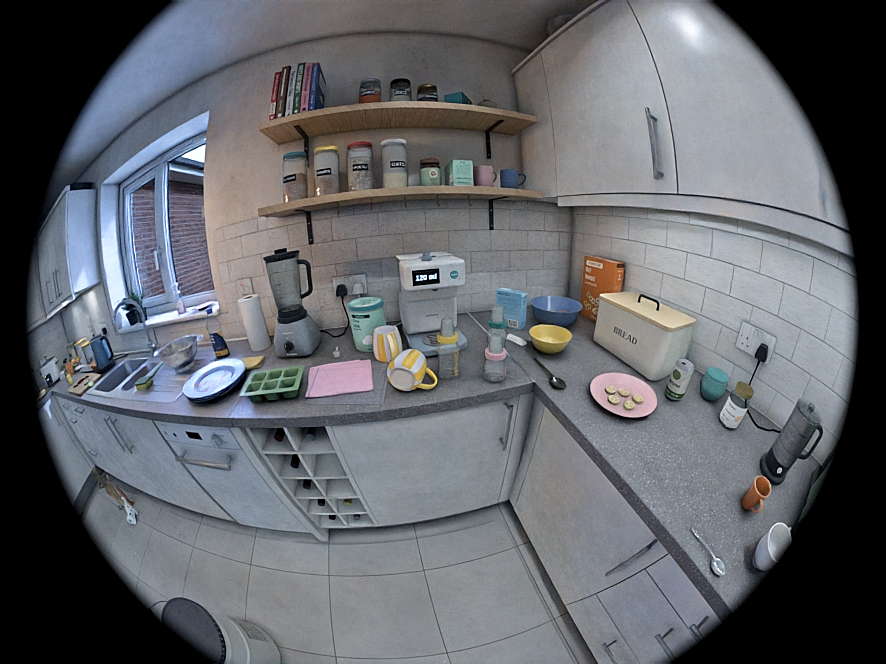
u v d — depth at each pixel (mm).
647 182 466
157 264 865
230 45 366
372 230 1017
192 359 738
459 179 852
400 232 1047
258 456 602
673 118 303
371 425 656
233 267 902
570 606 394
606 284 953
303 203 733
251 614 301
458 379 717
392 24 613
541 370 730
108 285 616
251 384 611
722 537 111
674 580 136
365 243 1029
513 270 1223
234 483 619
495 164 1036
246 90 614
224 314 953
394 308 1153
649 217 728
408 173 975
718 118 185
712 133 222
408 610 544
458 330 968
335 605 514
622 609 204
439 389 676
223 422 507
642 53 262
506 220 1130
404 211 1020
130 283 828
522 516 843
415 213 1033
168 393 544
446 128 929
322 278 1032
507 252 1184
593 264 1008
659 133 366
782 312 240
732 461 235
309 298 1045
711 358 522
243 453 585
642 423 452
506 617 486
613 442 426
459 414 709
